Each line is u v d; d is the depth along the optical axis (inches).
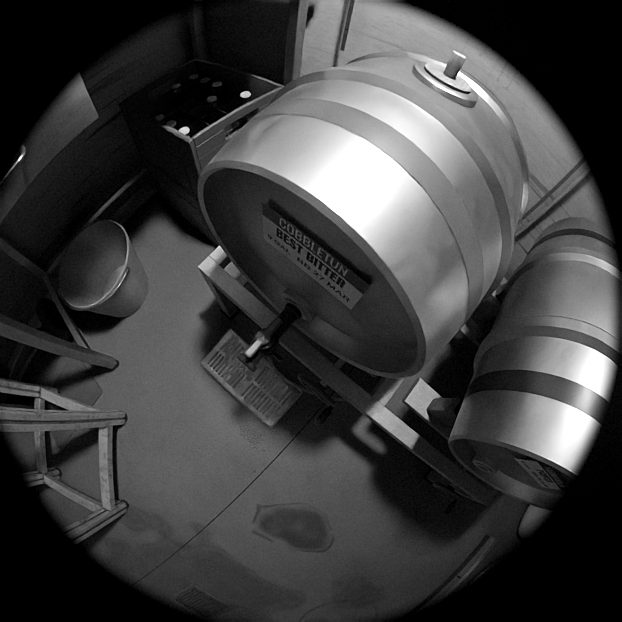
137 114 21.67
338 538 30.74
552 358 9.72
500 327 14.39
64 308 29.33
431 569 28.75
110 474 26.34
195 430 33.75
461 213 7.92
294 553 29.68
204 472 32.30
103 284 37.23
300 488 32.70
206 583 26.56
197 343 36.77
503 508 31.94
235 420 34.58
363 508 32.25
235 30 22.41
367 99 7.92
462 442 17.02
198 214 34.62
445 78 7.83
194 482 31.74
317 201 7.38
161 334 36.66
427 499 32.78
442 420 20.87
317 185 7.37
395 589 27.58
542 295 12.22
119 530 27.58
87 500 24.03
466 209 7.96
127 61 19.90
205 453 33.04
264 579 27.84
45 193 24.16
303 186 7.41
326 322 19.05
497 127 8.95
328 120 7.79
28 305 31.39
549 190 16.20
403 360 13.77
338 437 34.89
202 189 12.28
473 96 8.05
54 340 20.76
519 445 9.01
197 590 28.24
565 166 13.04
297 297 17.29
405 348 13.46
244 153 8.41
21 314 30.49
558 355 9.48
